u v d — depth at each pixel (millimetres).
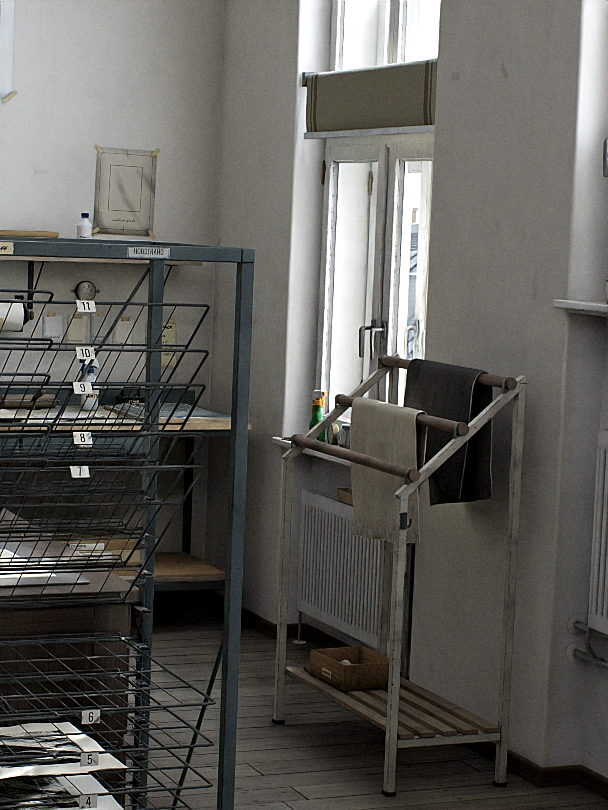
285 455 6913
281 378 8359
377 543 7580
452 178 6927
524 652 6454
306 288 8323
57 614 4528
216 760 6495
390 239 7675
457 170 6892
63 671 4406
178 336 9056
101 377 8933
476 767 6534
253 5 8662
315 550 8114
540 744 6356
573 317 6221
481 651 6725
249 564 8693
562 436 6249
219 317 9039
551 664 6316
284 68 8335
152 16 8858
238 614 3989
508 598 6260
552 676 6321
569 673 6345
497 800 6166
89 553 8336
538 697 6369
